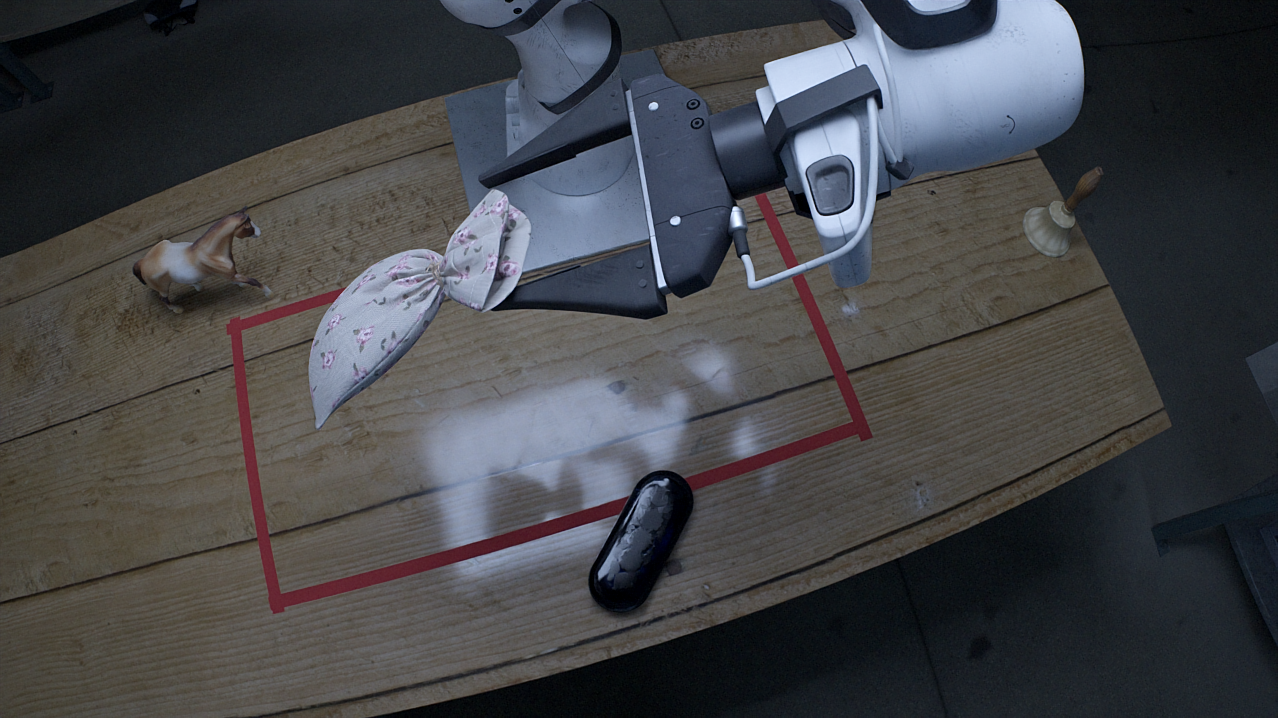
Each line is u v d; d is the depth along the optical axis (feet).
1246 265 6.093
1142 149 6.552
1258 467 5.295
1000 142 1.131
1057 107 1.074
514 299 1.390
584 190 3.016
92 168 6.149
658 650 4.792
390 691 2.350
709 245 1.254
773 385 2.792
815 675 4.739
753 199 3.085
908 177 1.159
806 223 3.051
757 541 2.582
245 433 2.663
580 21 2.352
